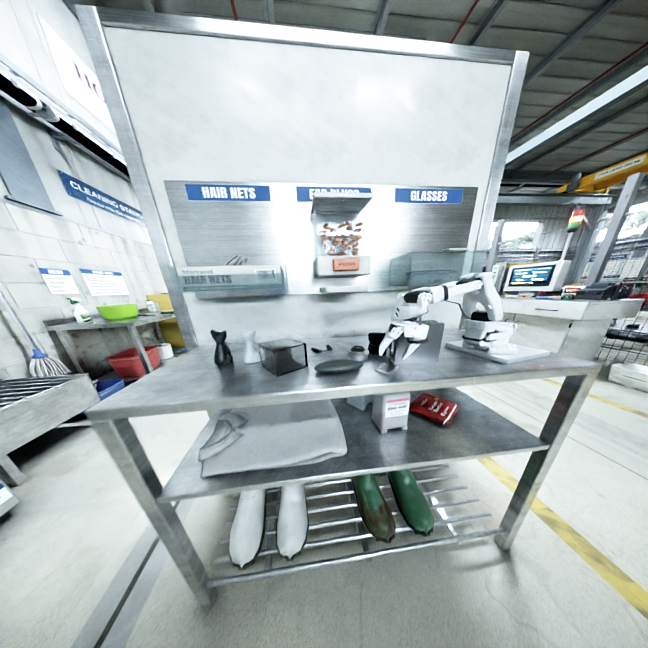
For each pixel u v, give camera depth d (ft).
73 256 5.399
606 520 2.295
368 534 2.012
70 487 2.923
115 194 6.920
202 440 1.735
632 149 16.761
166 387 1.194
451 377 1.195
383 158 1.760
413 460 1.463
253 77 1.486
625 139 15.243
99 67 1.366
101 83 1.392
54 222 5.039
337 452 1.473
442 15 7.986
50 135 5.125
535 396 4.810
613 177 13.533
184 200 1.662
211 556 2.104
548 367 1.283
